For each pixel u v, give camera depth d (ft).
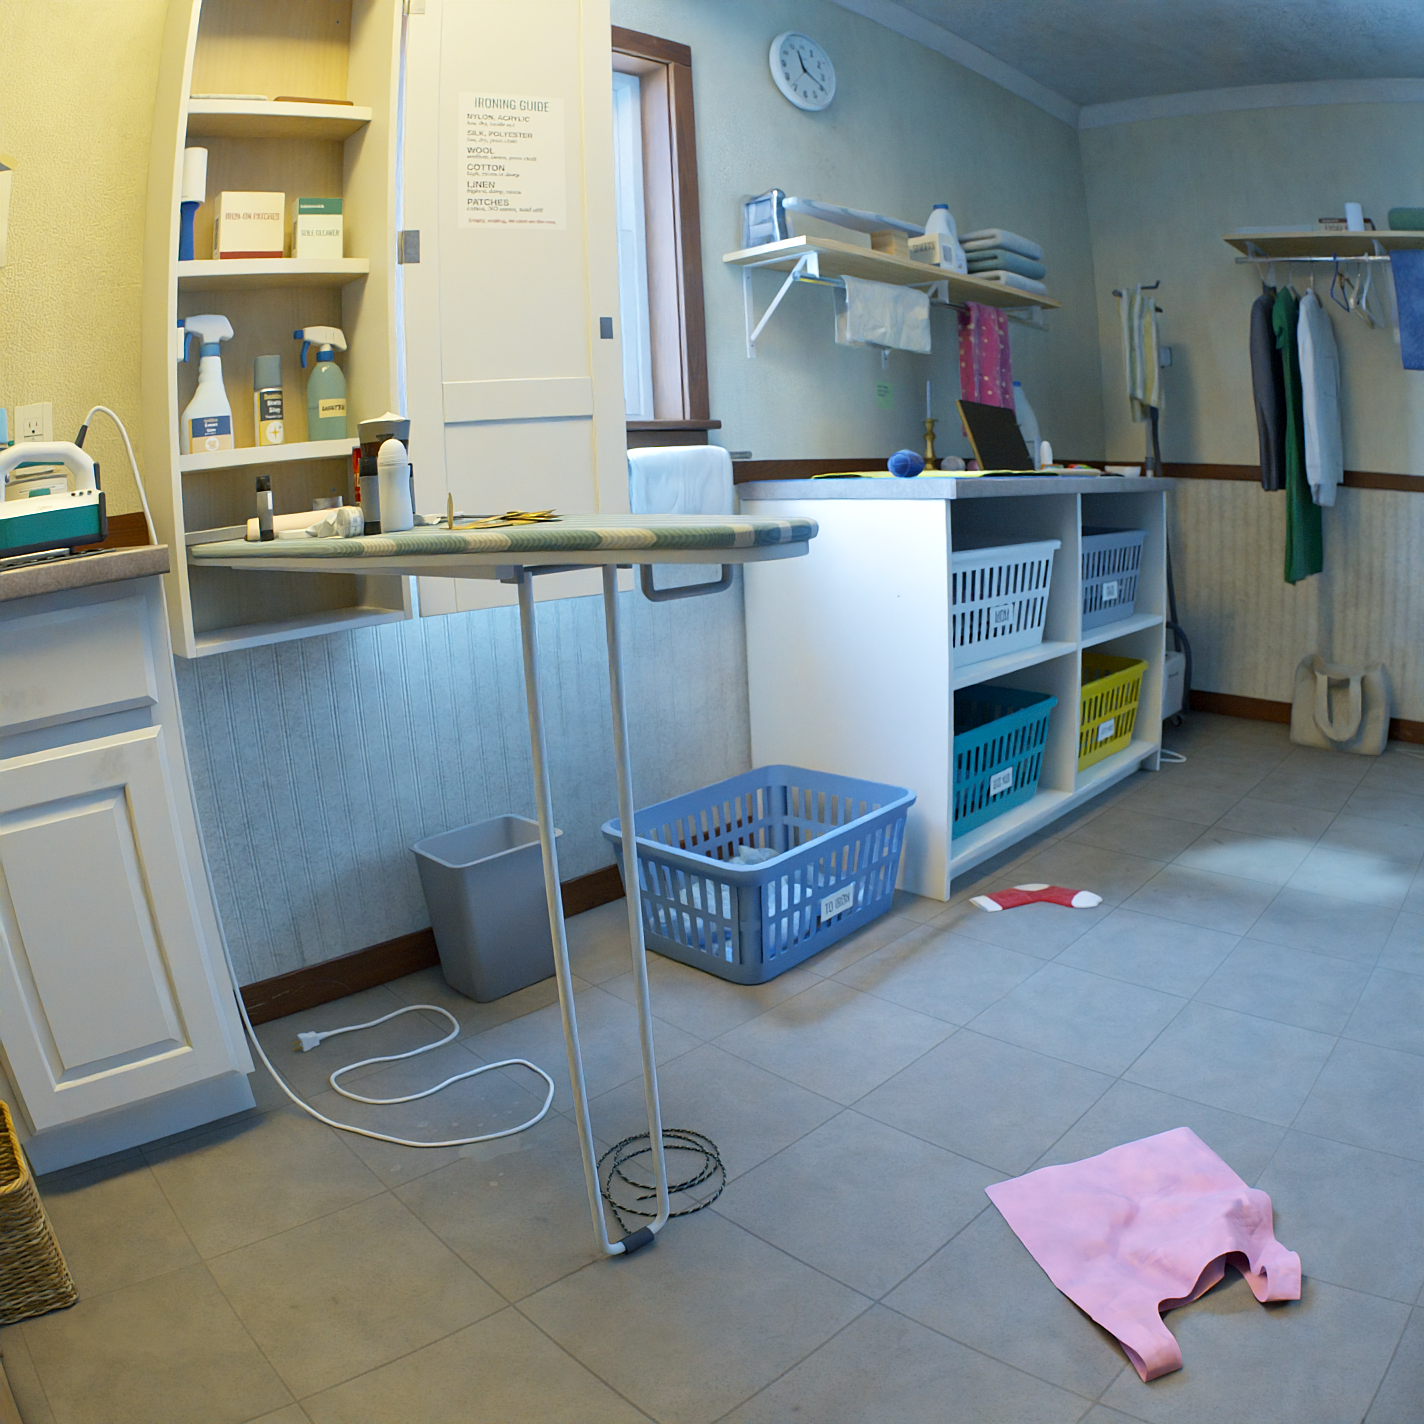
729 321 7.625
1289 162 9.413
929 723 6.990
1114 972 5.874
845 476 8.759
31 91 3.780
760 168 7.627
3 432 3.944
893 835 6.865
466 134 5.012
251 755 5.508
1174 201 10.693
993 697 8.725
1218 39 8.131
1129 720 9.522
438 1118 4.768
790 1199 4.103
